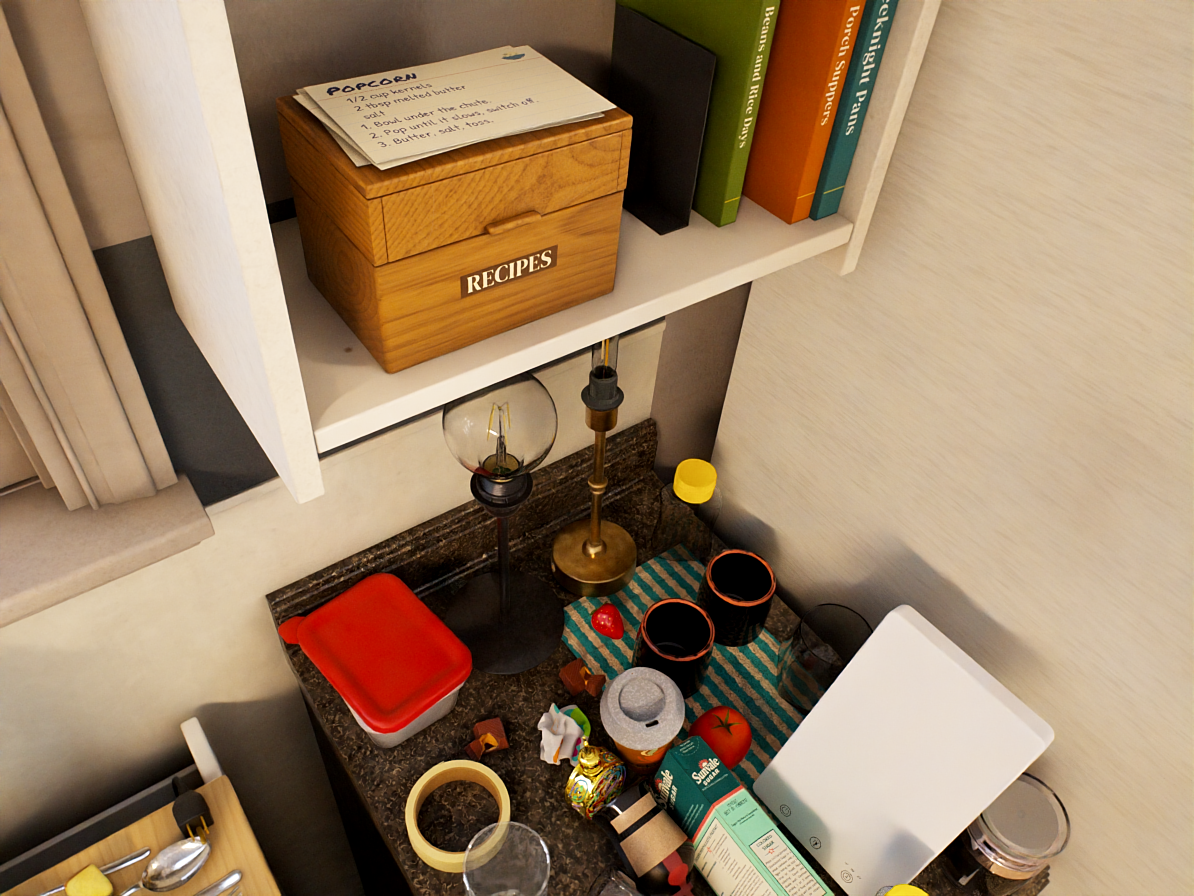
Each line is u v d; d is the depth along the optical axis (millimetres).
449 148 478
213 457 758
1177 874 760
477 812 844
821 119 640
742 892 758
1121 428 652
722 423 1058
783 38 633
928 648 723
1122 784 773
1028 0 591
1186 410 608
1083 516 706
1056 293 654
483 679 945
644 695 805
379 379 541
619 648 976
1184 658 679
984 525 792
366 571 950
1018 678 826
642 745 789
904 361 796
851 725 779
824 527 976
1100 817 807
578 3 696
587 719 901
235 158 380
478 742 880
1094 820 815
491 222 516
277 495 830
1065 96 595
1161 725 718
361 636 891
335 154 476
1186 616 665
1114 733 760
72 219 559
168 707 922
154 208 555
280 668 994
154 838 808
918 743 739
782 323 908
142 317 643
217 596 865
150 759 957
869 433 866
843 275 817
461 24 649
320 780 1197
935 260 729
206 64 350
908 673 738
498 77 543
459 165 479
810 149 653
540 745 893
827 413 904
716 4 603
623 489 1147
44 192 540
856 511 923
